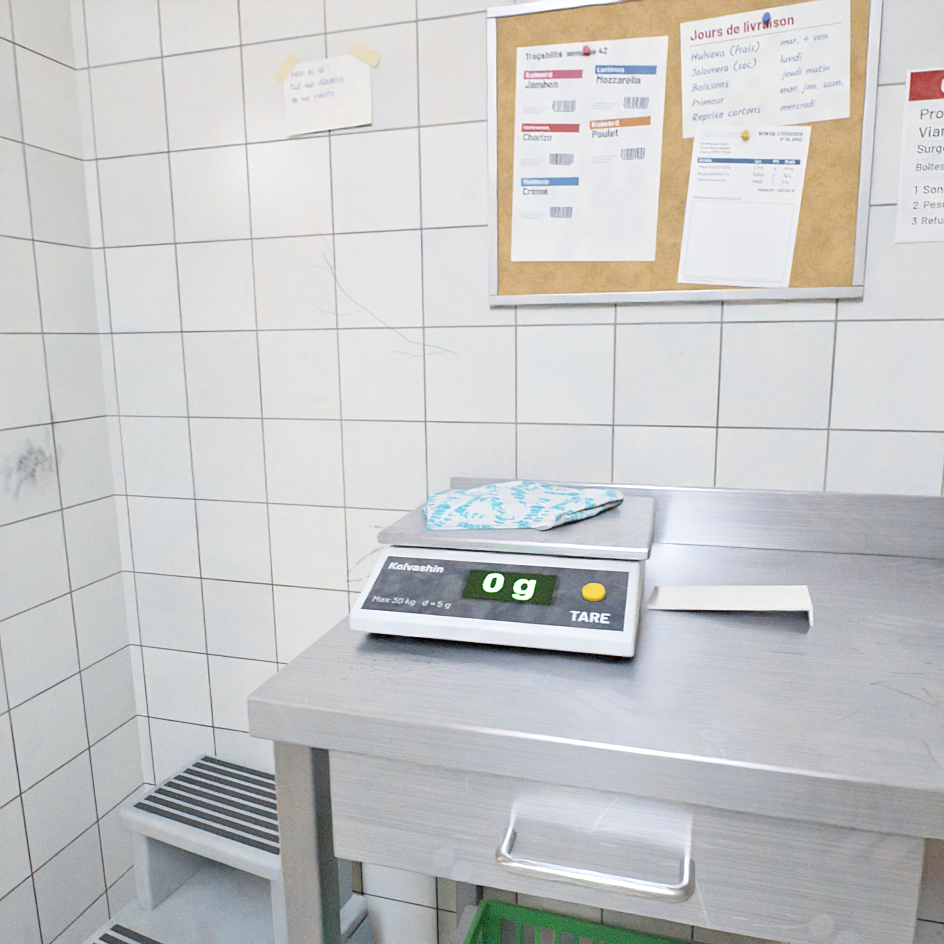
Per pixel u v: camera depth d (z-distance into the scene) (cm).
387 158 114.9
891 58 94.6
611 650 67.8
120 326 133.5
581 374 112.4
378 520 125.9
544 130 106.9
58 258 125.4
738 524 106.4
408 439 121.9
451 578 77.1
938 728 56.9
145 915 125.1
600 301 108.5
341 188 117.8
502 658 70.8
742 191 101.1
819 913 54.7
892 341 100.1
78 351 130.4
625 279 107.4
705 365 107.3
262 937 120.3
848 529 102.5
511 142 108.5
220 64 119.8
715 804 53.8
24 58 117.2
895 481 103.0
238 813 121.0
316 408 125.5
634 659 70.1
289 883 68.5
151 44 122.5
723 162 101.2
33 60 118.8
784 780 52.1
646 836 57.5
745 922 56.4
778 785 52.3
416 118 112.6
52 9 121.9
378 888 139.0
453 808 61.8
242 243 124.1
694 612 82.0
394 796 63.2
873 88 94.6
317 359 123.9
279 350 125.6
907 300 98.8
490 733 57.9
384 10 111.2
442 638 72.1
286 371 125.9
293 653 135.2
